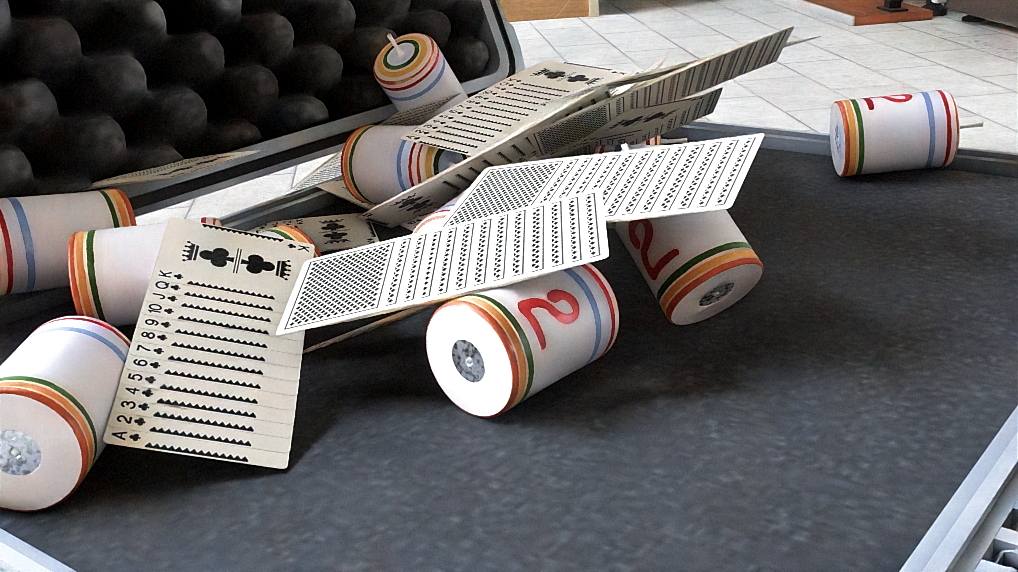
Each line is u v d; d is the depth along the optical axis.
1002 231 0.511
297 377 0.376
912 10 1.993
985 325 0.418
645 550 0.298
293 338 0.390
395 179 0.537
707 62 0.456
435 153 0.530
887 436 0.347
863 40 1.837
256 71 0.611
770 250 0.505
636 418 0.366
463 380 0.369
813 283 0.466
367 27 0.697
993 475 0.305
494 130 0.519
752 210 0.560
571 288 0.378
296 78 0.652
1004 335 0.409
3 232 0.453
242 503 0.331
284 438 0.356
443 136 0.522
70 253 0.439
